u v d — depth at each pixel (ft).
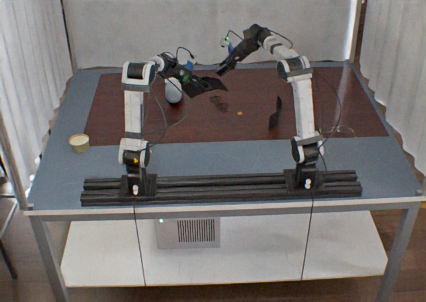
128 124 5.513
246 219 7.923
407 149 6.584
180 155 6.657
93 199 5.832
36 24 6.728
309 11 8.211
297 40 8.526
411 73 6.443
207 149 6.748
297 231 7.682
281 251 7.368
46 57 7.216
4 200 9.568
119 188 6.066
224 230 7.744
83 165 6.534
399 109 6.843
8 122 5.618
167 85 7.678
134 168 5.695
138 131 5.519
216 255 7.342
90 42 8.498
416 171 9.974
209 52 8.567
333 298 7.591
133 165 5.664
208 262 7.239
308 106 5.506
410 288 7.665
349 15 8.261
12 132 5.710
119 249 7.473
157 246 7.509
